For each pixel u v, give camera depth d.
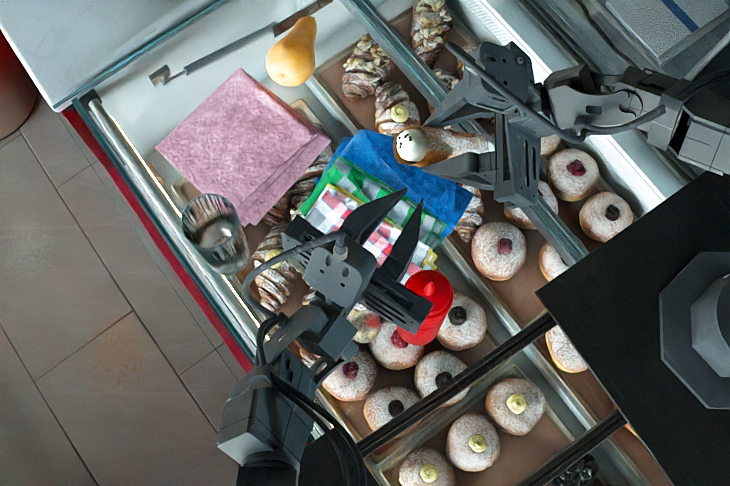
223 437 0.583
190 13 1.131
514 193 0.663
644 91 0.609
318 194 0.997
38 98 2.041
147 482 1.749
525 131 0.684
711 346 0.901
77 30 1.116
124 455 1.766
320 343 0.653
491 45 0.611
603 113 0.630
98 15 1.124
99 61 1.100
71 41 1.110
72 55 1.103
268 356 0.657
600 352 0.948
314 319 0.653
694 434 0.919
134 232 1.932
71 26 1.118
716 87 1.162
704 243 0.995
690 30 1.210
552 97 0.644
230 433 0.581
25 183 1.965
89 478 1.746
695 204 1.012
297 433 0.616
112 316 1.865
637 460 1.177
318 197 0.998
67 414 1.790
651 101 0.610
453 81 1.311
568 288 0.972
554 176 1.276
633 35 1.215
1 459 1.752
